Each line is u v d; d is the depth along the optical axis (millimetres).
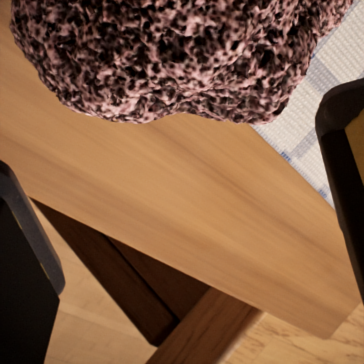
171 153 240
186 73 142
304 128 265
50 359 1826
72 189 225
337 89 105
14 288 108
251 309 422
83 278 1753
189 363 427
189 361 427
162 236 256
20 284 109
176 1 137
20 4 154
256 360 439
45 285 116
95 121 218
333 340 477
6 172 111
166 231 256
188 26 139
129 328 1930
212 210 264
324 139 102
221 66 143
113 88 148
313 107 262
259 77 149
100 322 1859
